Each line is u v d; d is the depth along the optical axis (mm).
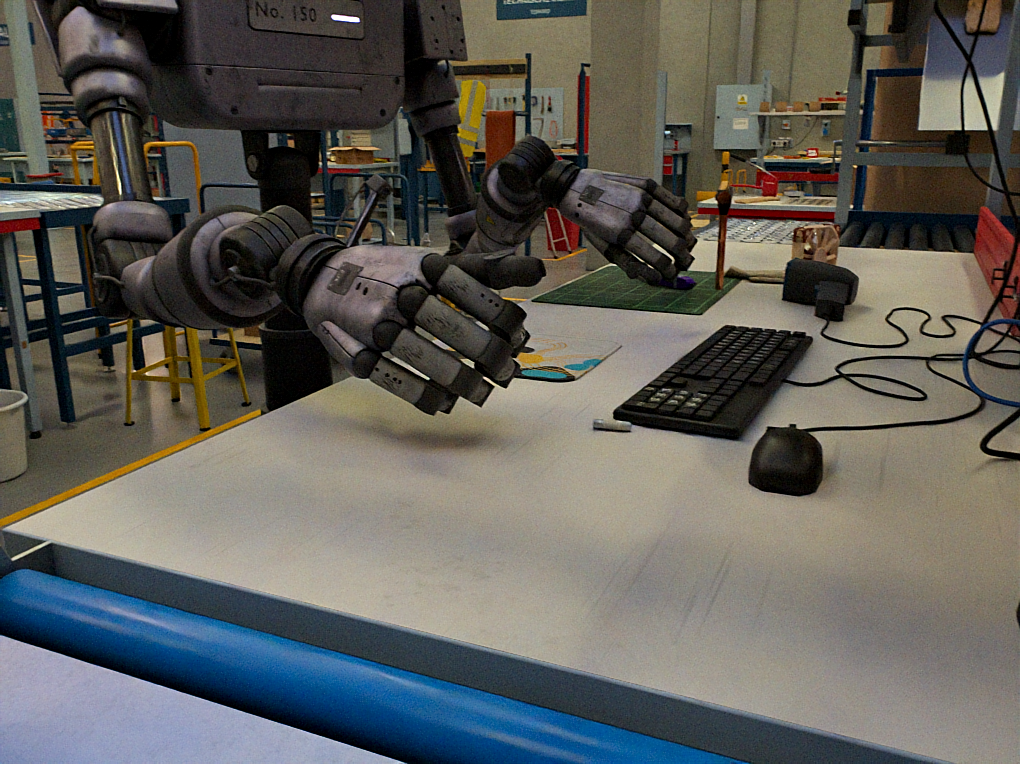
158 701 499
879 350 1197
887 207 3732
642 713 478
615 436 862
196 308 1022
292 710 486
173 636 528
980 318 1400
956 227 2761
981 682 478
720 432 853
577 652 506
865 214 2899
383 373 794
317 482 750
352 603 558
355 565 607
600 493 727
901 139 3661
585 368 1096
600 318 1401
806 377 1067
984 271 1784
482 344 785
